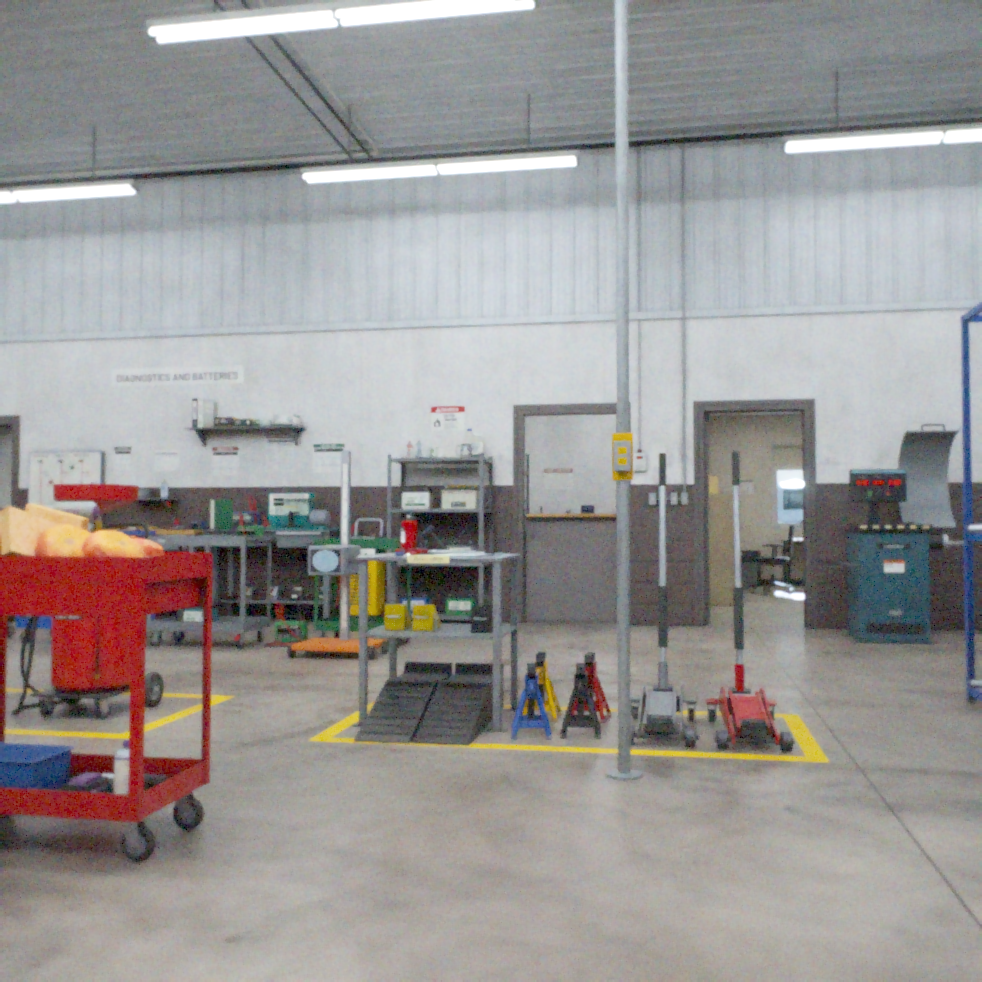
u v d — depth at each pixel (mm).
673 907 2432
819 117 8918
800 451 15376
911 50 7687
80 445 10380
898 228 9011
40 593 2780
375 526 9270
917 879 2626
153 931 2286
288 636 7841
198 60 7859
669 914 2389
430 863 2747
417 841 2938
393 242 9853
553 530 9577
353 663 6712
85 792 2733
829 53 7734
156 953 2169
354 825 3094
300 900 2476
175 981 2036
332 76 8137
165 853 2829
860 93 8422
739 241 9254
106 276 10391
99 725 4632
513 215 9647
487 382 9635
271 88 8370
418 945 2211
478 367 9656
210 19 6083
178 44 7604
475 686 4683
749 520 15515
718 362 9253
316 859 2779
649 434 9342
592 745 4220
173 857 2795
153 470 10224
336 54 7764
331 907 2431
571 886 2573
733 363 9228
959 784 3589
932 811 3250
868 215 9046
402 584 9684
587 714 4910
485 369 9643
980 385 8841
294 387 9984
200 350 10178
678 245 9356
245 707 5092
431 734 4294
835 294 9085
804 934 2272
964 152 8930
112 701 5262
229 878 2630
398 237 9842
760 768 3823
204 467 10125
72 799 2739
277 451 9990
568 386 9494
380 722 4416
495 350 9632
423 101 8612
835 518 9020
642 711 4508
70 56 7793
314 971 2082
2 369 10572
